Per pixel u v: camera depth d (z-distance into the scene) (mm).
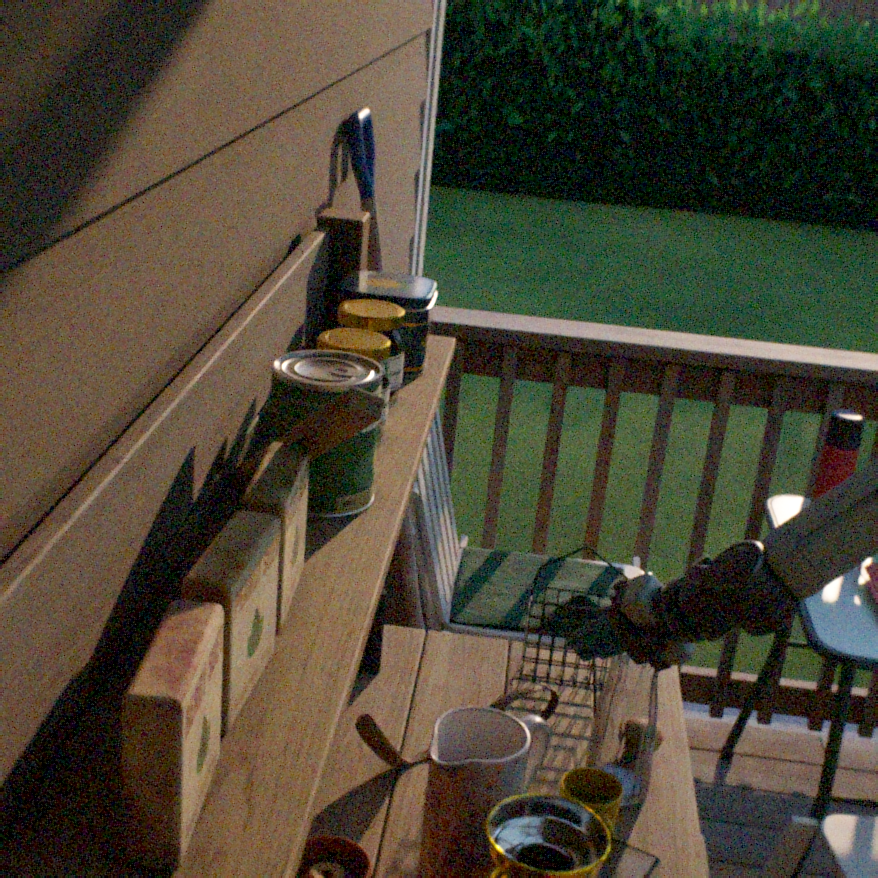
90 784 794
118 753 826
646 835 1518
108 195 872
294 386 1135
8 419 757
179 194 1073
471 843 1332
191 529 1103
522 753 1314
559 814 1255
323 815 1503
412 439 1379
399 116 2445
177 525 1054
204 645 741
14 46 714
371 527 1168
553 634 1775
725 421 3005
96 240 887
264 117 1309
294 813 785
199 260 1141
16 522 805
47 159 767
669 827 1536
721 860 2879
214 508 1180
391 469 1297
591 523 3138
